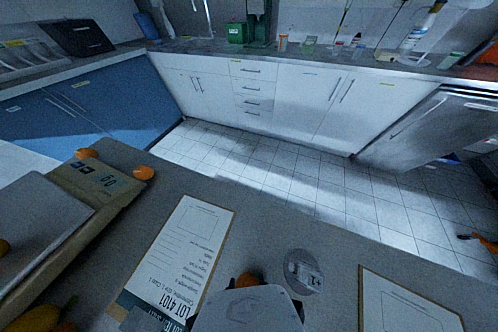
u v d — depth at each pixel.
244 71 1.010
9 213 0.205
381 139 1.001
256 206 0.270
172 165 0.340
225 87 1.207
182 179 0.313
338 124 1.078
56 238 0.182
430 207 1.072
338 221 1.027
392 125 0.907
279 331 0.077
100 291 0.192
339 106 0.953
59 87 0.800
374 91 0.793
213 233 0.238
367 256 0.213
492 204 1.072
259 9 0.823
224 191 0.292
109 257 0.219
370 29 0.889
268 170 1.340
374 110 0.881
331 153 1.464
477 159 1.268
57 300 0.186
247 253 0.221
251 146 1.553
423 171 1.293
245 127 1.679
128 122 1.219
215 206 0.268
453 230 0.961
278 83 0.988
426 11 0.747
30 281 0.170
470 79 0.584
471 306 0.174
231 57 0.925
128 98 1.159
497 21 0.685
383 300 0.179
